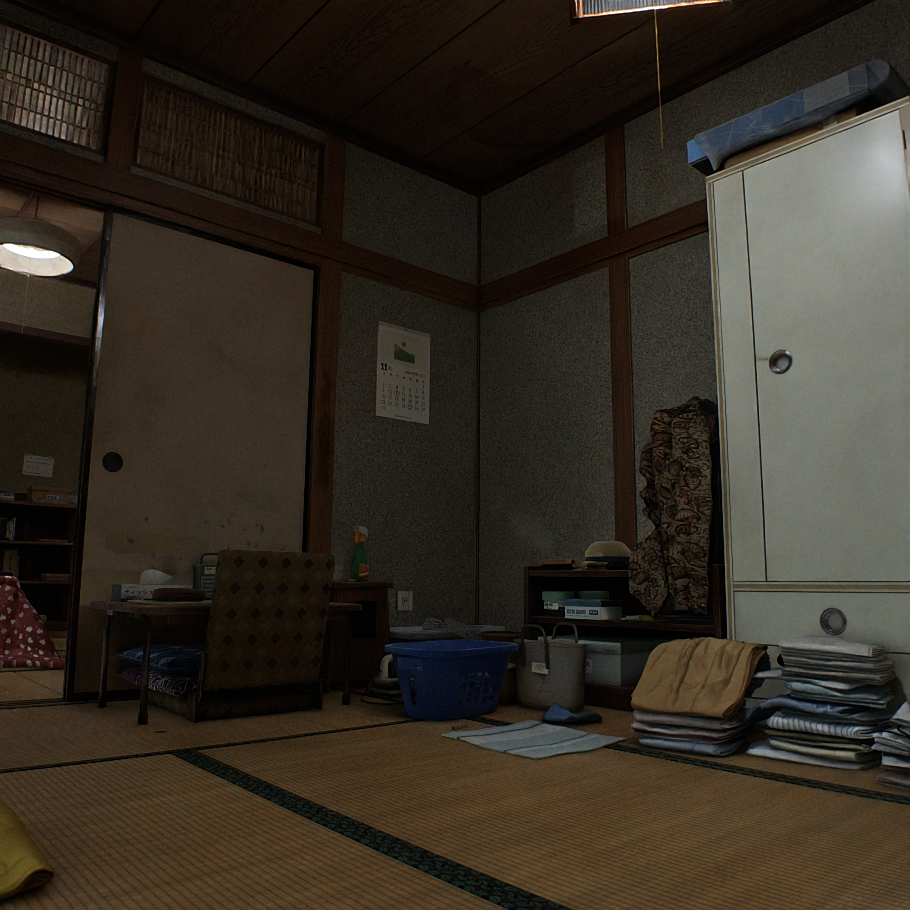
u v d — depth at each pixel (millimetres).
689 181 3059
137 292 2809
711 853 1181
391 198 3642
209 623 2220
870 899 991
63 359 5998
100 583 2611
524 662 2555
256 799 1458
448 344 3774
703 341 2935
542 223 3661
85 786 1508
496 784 1594
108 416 2693
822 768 1713
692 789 1553
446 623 3264
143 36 2854
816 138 2221
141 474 2746
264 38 2877
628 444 3130
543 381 3542
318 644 2428
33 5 2618
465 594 3663
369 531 3348
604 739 2023
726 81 2976
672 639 2745
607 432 3233
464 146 3624
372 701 2659
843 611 2024
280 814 1368
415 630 3119
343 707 2527
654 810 1411
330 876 1083
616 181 3329
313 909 970
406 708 2380
